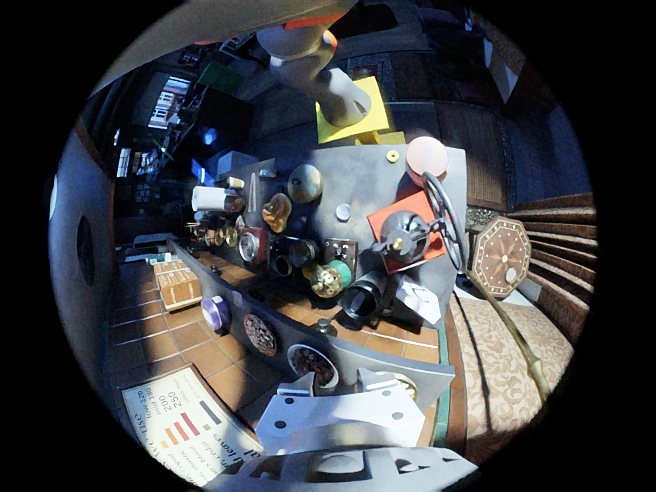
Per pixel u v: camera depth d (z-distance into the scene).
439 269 0.416
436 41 0.452
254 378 0.245
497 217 0.509
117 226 0.835
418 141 0.309
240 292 0.322
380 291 0.383
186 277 0.420
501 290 0.502
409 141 1.151
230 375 0.235
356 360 0.186
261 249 0.711
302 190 0.524
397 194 0.463
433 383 0.132
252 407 0.177
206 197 0.696
